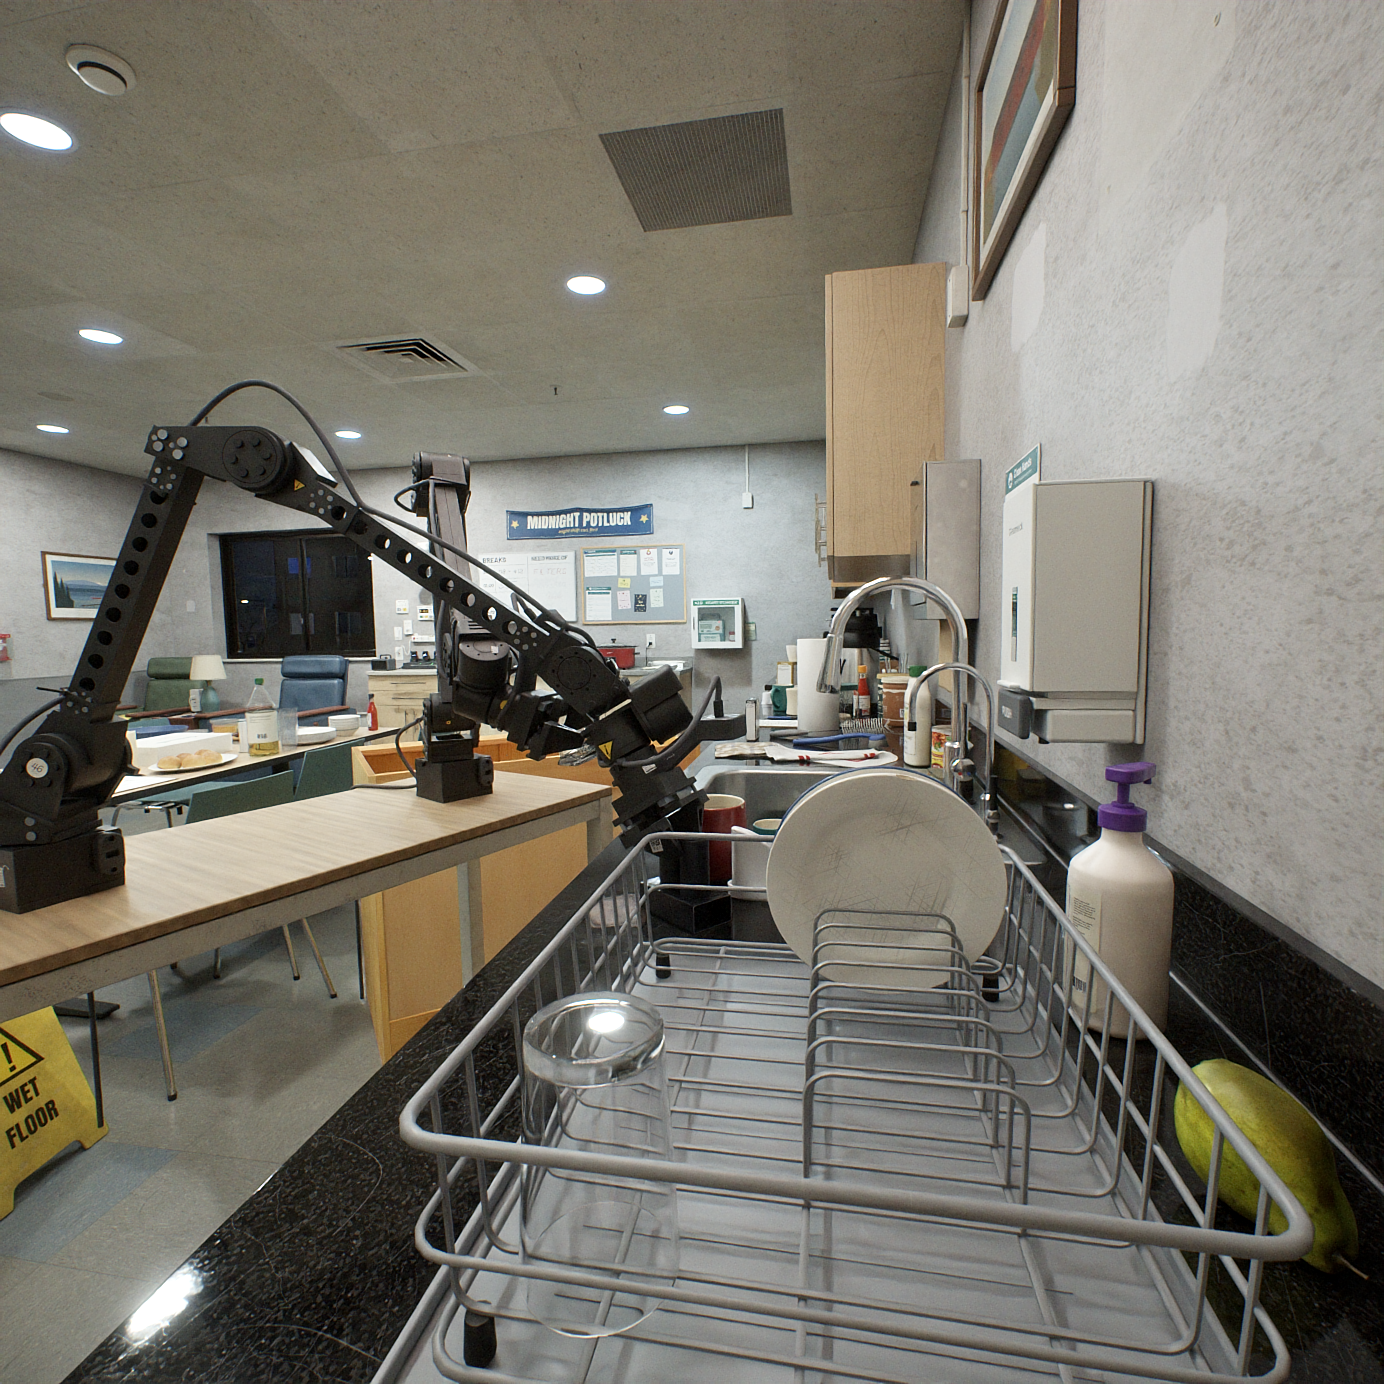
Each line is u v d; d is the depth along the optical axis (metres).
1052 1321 0.305
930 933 0.568
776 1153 0.400
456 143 2.163
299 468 0.765
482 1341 0.309
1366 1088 0.415
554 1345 0.319
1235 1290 0.344
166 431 0.731
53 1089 1.700
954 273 1.700
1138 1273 0.350
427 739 1.192
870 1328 0.248
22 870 0.750
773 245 2.770
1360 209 0.447
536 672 0.794
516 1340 0.322
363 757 2.200
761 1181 0.249
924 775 0.568
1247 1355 0.255
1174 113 0.687
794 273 2.995
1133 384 0.778
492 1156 0.266
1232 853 0.588
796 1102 0.478
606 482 6.059
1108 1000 0.388
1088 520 0.739
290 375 4.080
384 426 5.133
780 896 0.576
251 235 2.648
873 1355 0.312
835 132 2.138
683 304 3.270
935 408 2.075
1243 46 0.573
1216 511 0.611
